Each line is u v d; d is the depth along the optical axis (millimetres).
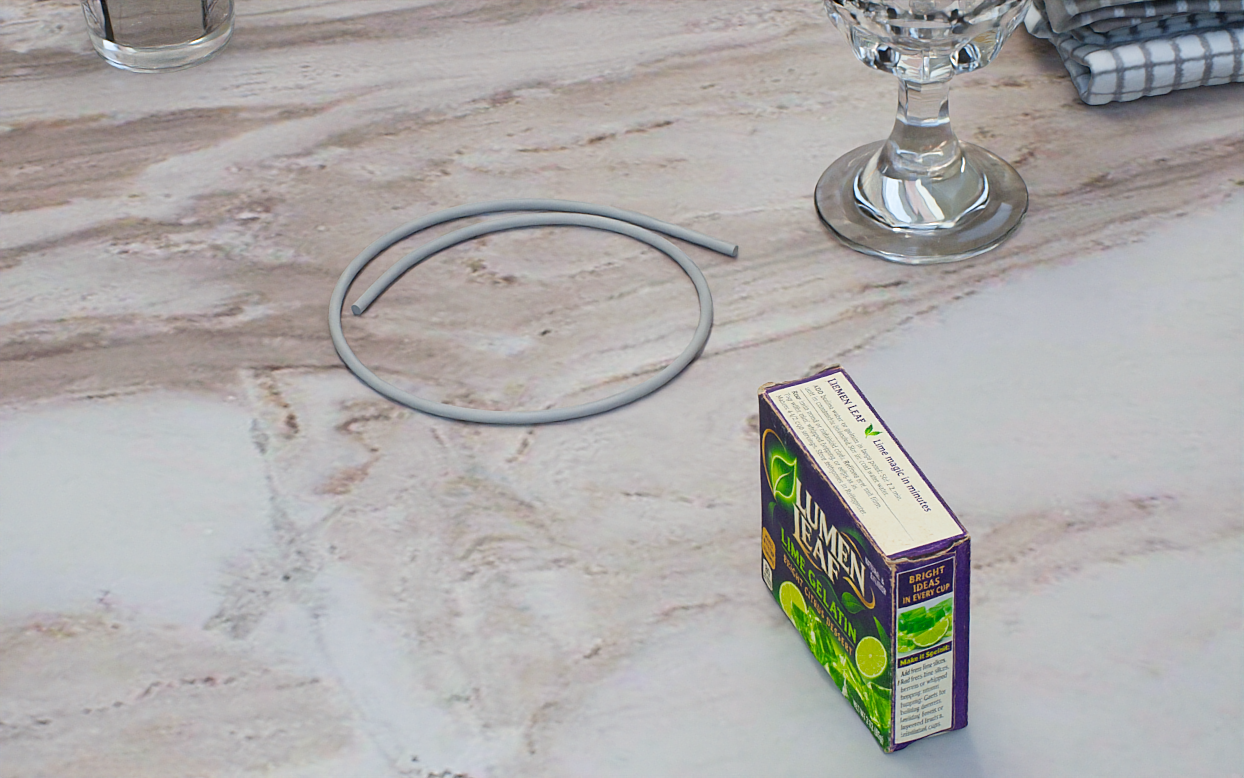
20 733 1019
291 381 1144
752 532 1078
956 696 996
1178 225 1195
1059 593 1051
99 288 1188
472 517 1088
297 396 1138
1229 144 1232
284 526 1087
